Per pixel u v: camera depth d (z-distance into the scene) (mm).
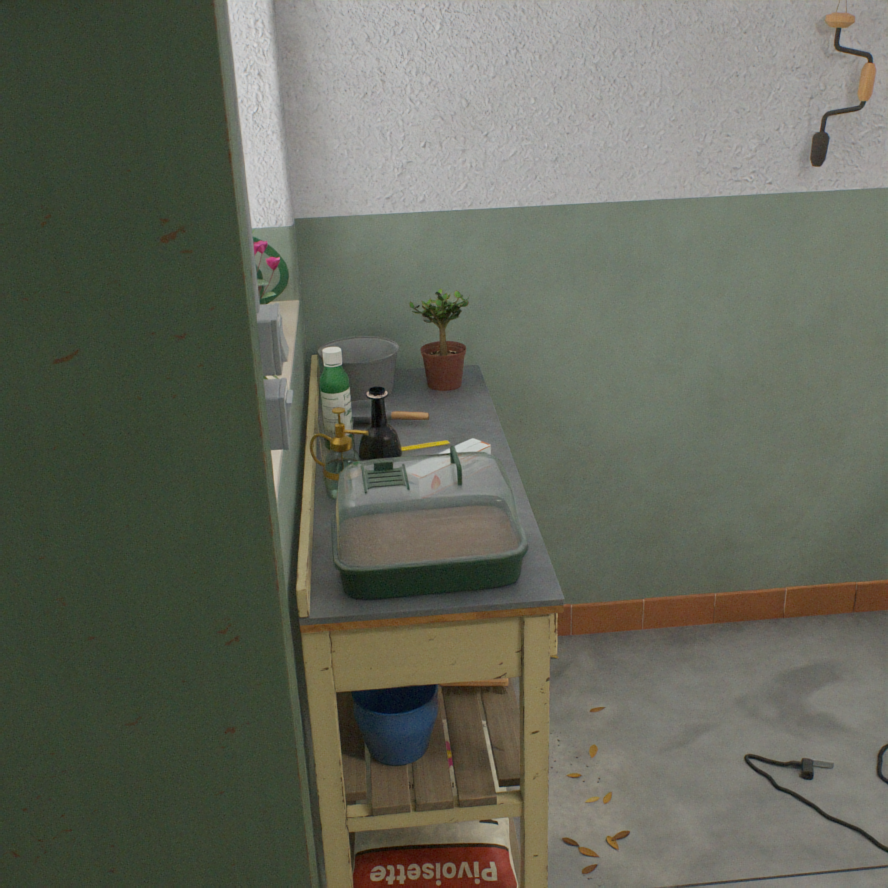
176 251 1144
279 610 1333
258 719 1396
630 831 2258
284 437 1340
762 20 2338
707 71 2371
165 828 1454
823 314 2628
